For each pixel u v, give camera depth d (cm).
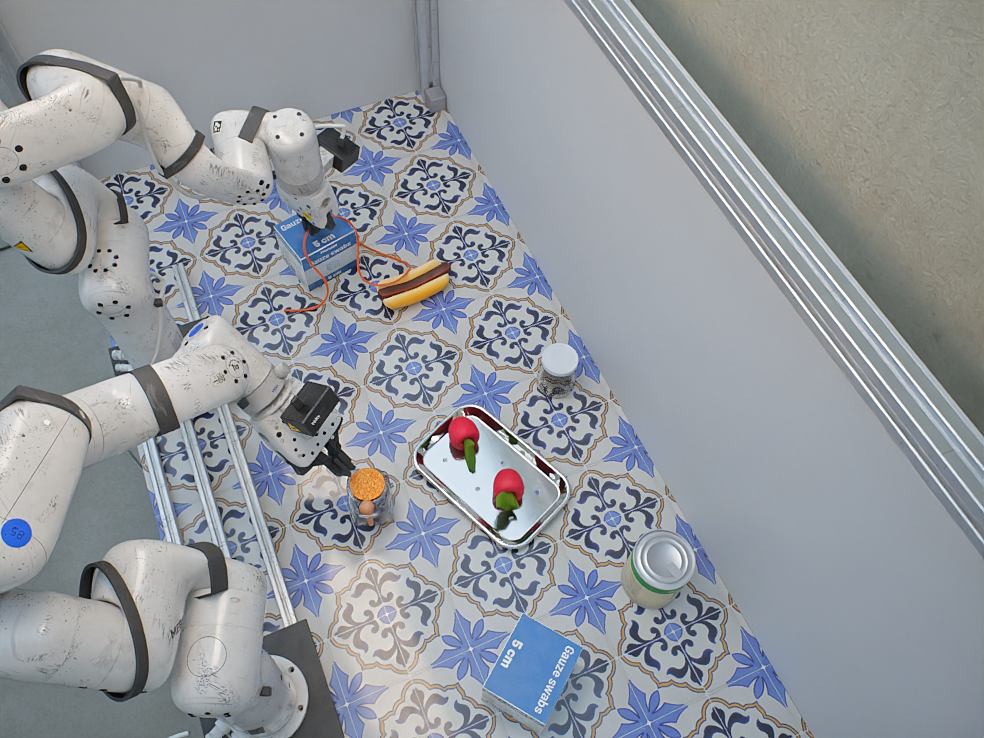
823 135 105.2
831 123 103.2
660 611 128.8
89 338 245.7
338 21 163.6
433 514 136.0
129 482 223.2
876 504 87.4
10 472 74.8
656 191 108.3
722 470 118.0
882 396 74.4
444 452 141.6
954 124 87.5
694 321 110.7
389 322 154.8
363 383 148.1
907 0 87.0
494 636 126.4
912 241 98.6
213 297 156.8
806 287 79.3
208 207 167.9
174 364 96.9
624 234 121.5
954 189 90.6
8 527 72.6
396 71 179.4
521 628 117.2
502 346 152.6
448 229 166.2
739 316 99.8
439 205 169.4
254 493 135.1
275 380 114.9
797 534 104.7
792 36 103.6
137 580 87.3
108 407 92.1
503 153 158.7
